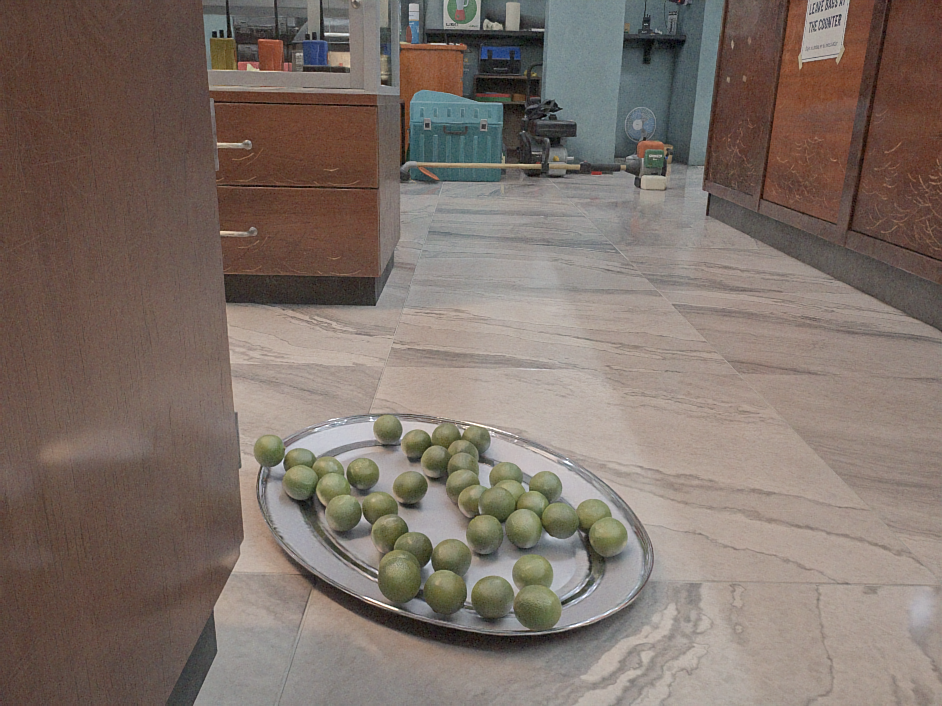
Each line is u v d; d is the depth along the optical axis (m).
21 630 0.318
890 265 1.787
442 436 0.949
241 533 0.641
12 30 0.303
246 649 0.632
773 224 2.476
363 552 0.769
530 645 0.645
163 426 0.465
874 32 1.807
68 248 0.349
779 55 2.367
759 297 1.831
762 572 0.753
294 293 1.665
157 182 0.448
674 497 0.893
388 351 1.381
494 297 1.771
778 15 2.376
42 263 0.328
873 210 1.814
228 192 1.550
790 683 0.610
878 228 1.790
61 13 0.339
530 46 6.088
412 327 1.526
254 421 1.071
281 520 0.800
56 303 0.340
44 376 0.332
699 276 2.038
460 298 1.755
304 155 1.528
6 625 0.308
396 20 1.889
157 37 0.443
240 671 0.608
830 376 1.306
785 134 2.328
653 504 0.876
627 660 0.630
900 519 0.857
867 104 1.832
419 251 2.277
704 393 1.215
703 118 5.579
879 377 1.307
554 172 4.472
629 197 3.687
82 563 0.369
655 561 0.767
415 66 4.942
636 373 1.298
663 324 1.588
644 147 4.026
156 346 0.451
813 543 0.806
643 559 0.742
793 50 2.284
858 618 0.689
